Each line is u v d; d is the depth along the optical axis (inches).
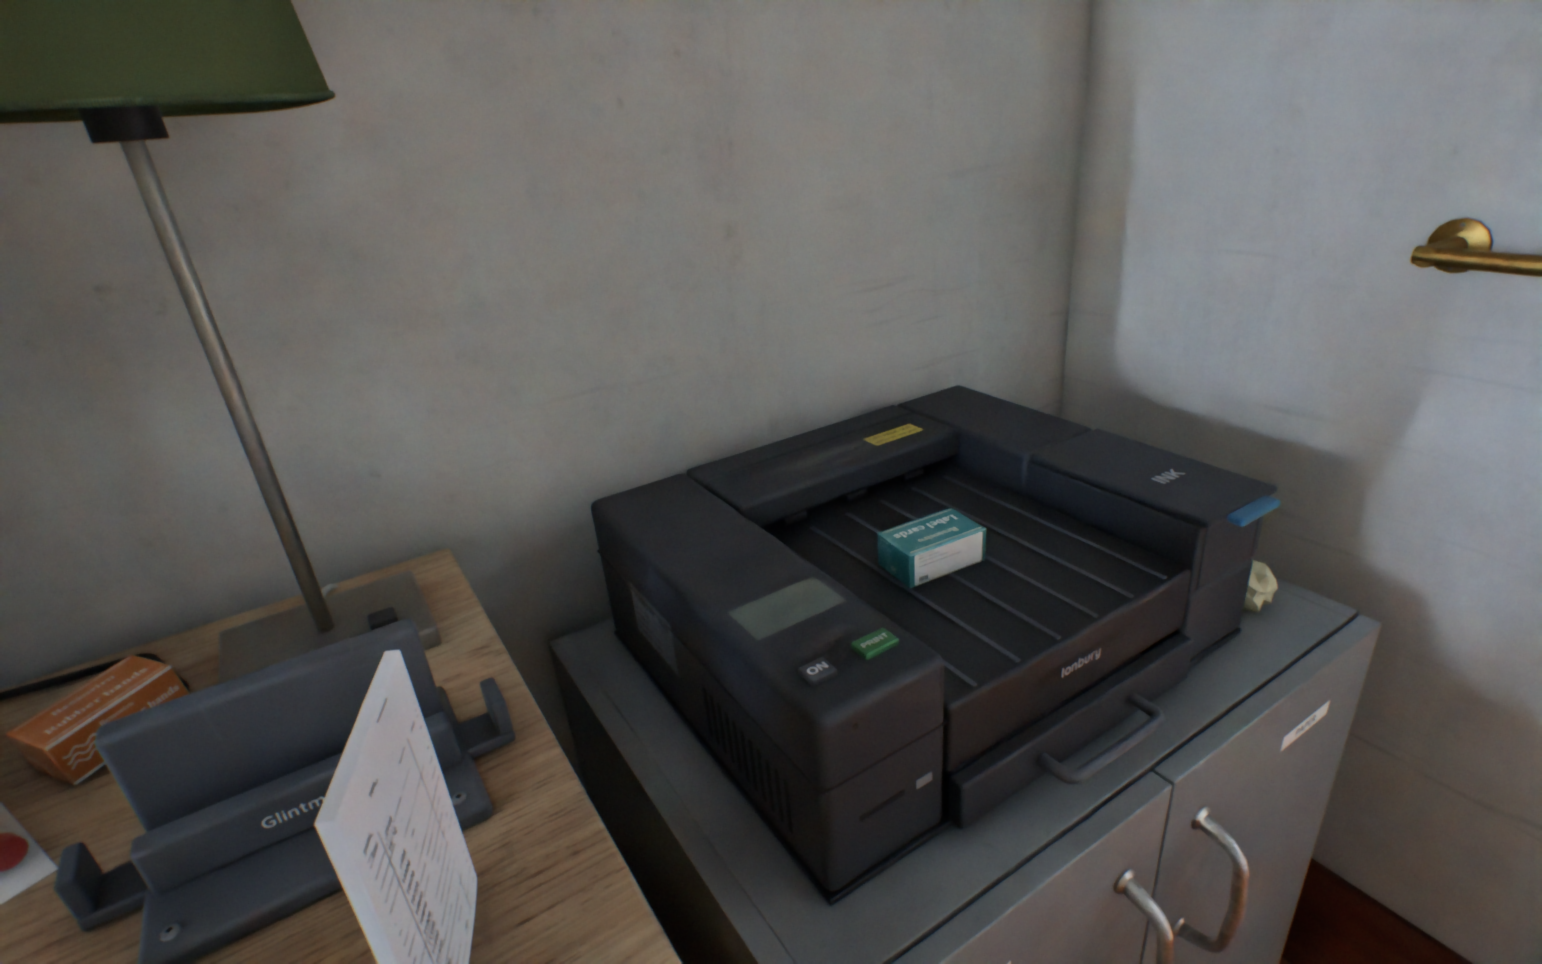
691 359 30.74
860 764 18.26
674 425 31.28
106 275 20.58
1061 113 37.23
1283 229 32.21
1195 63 33.16
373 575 25.64
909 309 36.01
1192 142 34.21
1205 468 26.58
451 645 21.86
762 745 20.18
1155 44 34.30
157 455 22.42
